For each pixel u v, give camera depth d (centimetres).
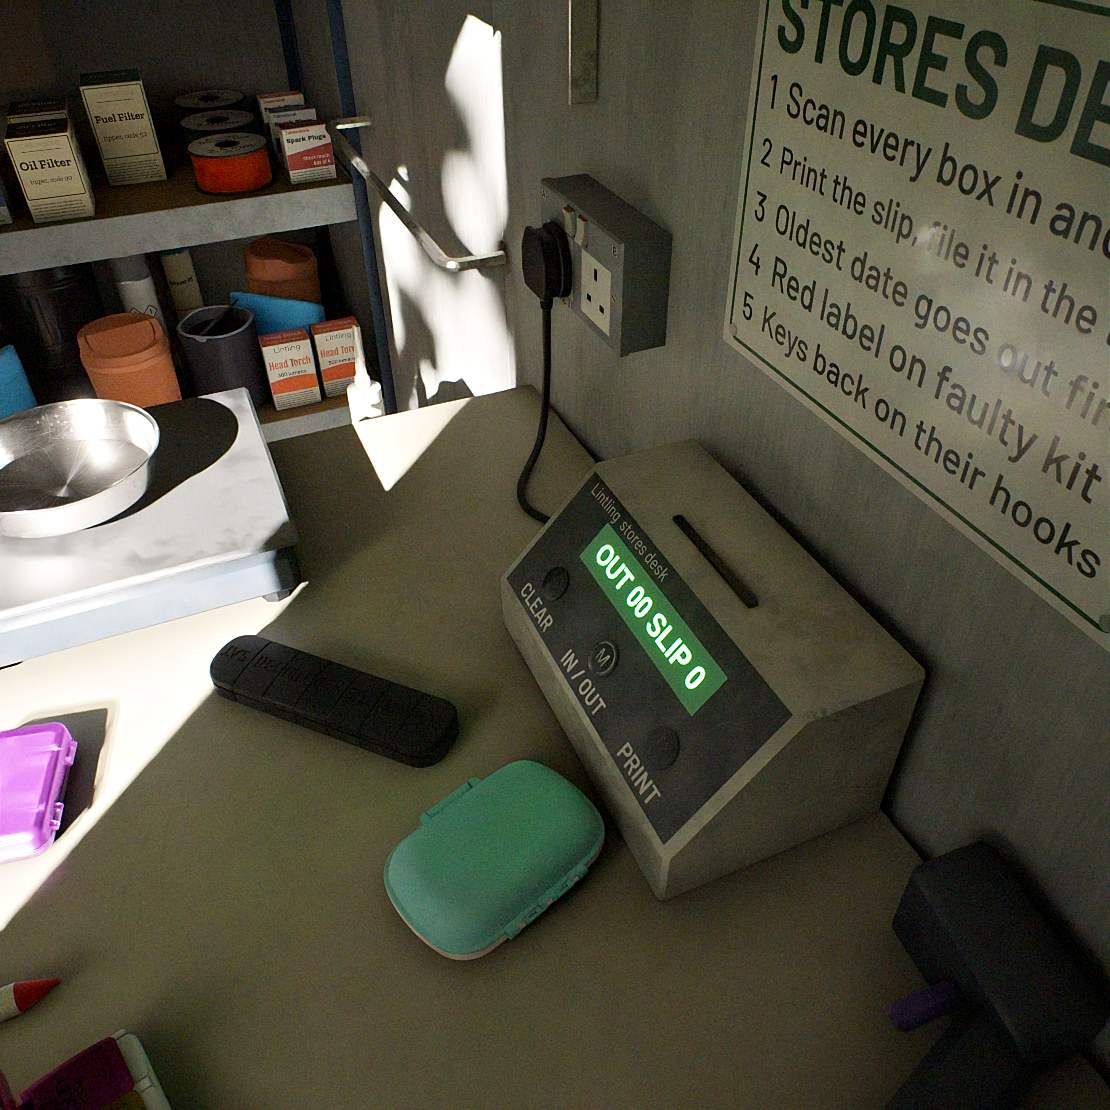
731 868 52.9
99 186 152.6
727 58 53.6
